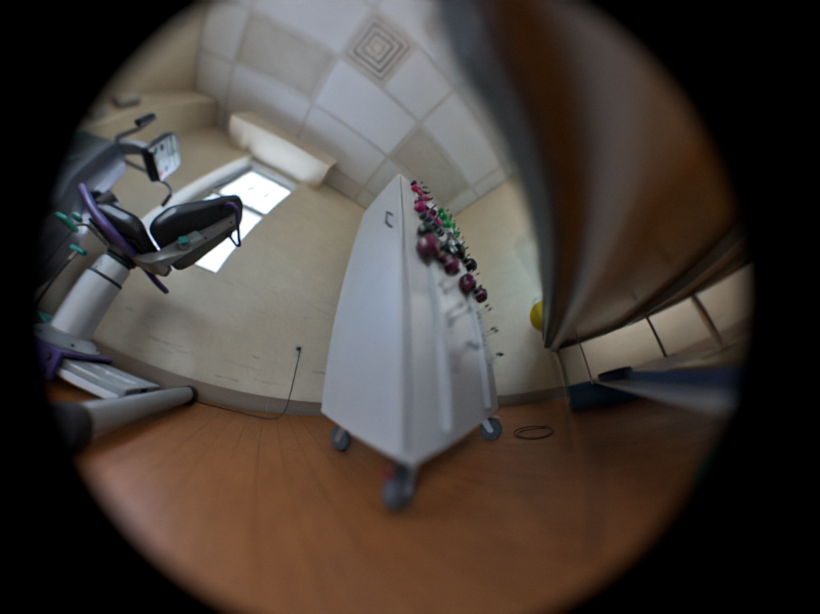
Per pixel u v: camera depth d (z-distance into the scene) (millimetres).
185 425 201
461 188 1951
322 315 1231
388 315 366
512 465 247
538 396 828
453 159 1591
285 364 884
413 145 1477
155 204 386
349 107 1050
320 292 1297
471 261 839
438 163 1664
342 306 666
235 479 135
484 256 1719
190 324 527
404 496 179
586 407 76
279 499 136
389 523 129
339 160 1626
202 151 671
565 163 53
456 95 896
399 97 975
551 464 187
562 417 425
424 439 233
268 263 1039
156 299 391
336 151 1512
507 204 1615
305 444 414
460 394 326
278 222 1207
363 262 659
